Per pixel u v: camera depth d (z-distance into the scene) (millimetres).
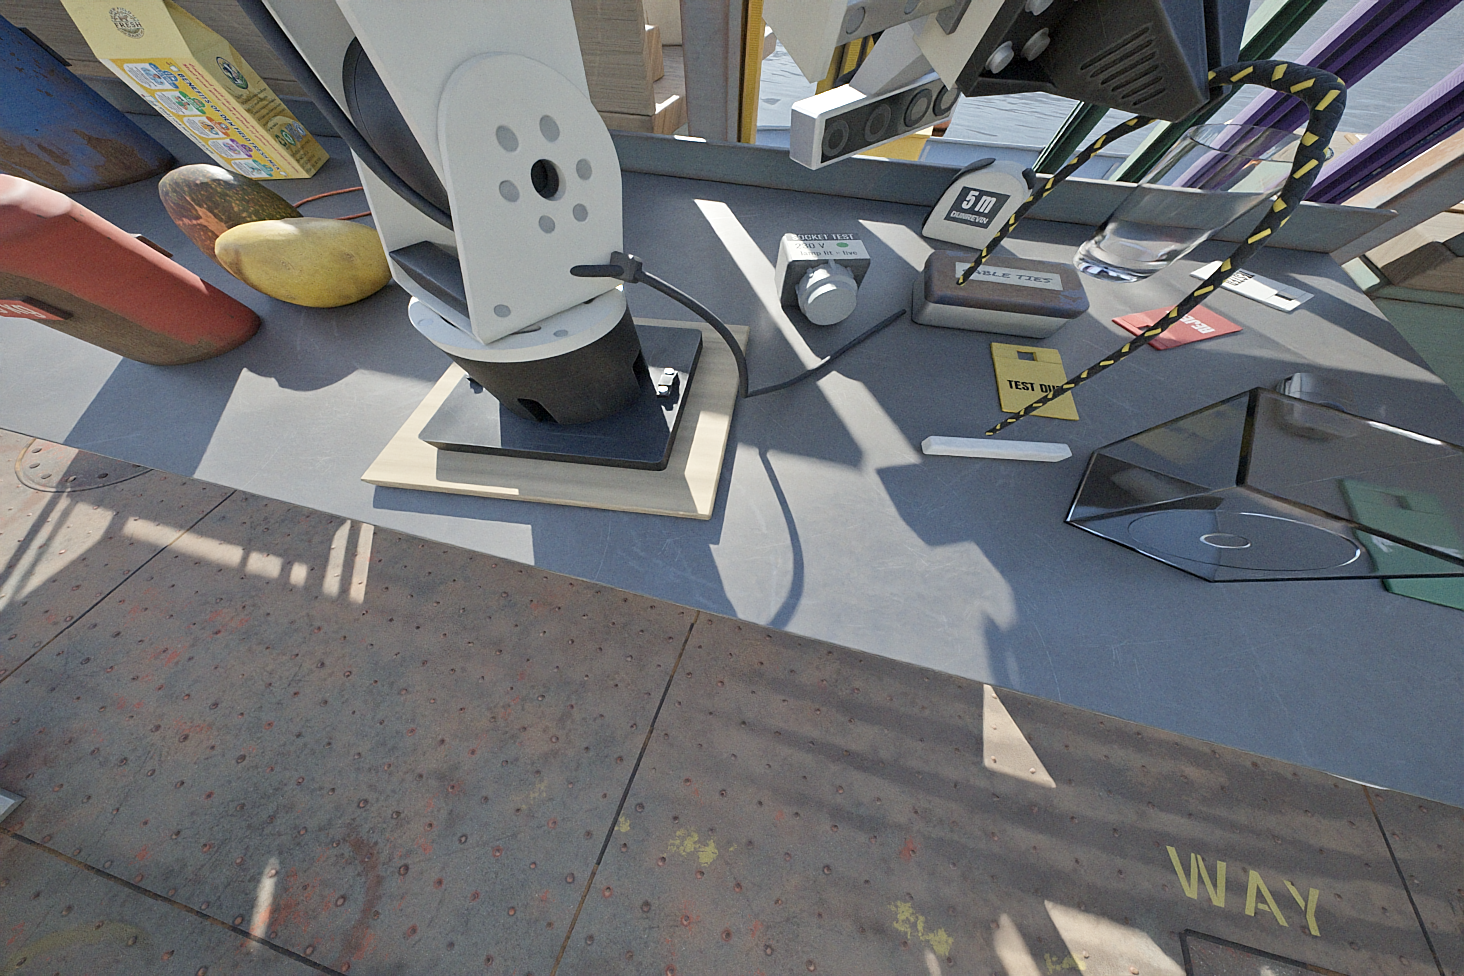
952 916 647
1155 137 399
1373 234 371
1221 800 732
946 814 717
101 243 208
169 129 491
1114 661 166
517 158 101
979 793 734
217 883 660
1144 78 104
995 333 286
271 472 215
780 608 177
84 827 697
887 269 331
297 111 460
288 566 961
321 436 228
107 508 1042
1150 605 179
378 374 257
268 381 252
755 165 396
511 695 815
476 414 207
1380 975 616
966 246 353
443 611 906
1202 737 152
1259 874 678
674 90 476
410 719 790
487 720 790
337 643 866
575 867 675
